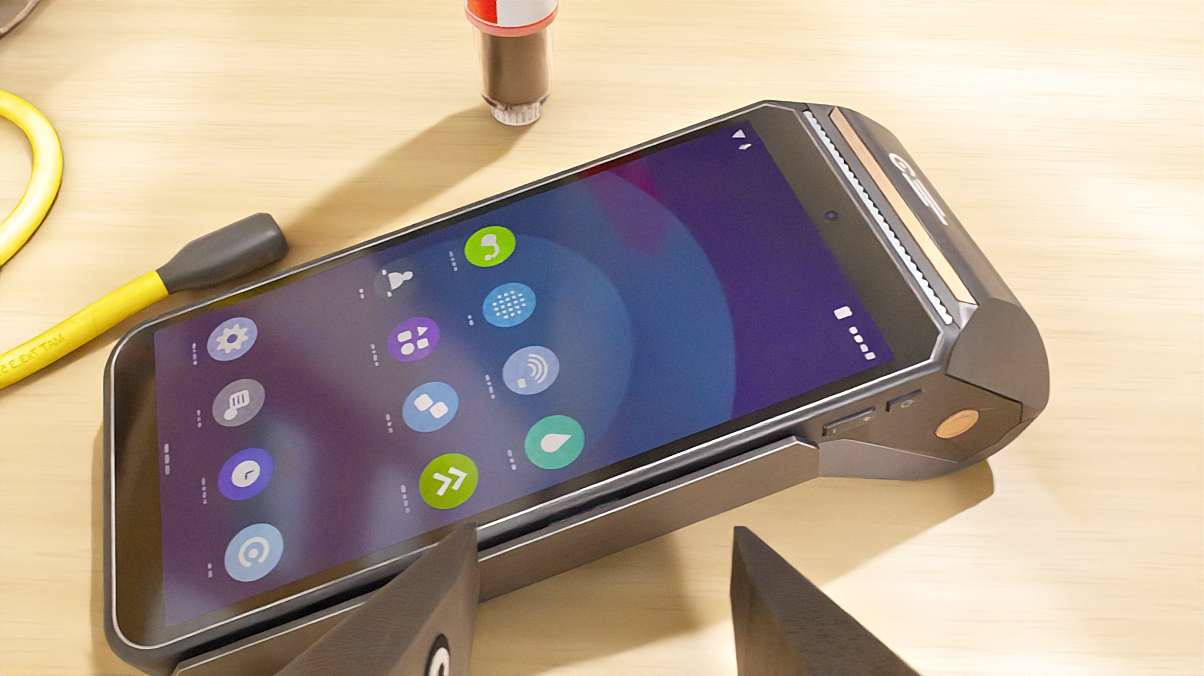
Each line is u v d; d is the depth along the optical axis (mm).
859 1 301
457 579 107
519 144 258
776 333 168
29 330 218
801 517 191
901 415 167
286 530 162
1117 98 273
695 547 187
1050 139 262
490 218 195
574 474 159
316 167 252
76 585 181
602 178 196
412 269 190
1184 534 190
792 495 194
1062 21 296
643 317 174
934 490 195
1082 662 174
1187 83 278
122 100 268
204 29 289
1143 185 251
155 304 223
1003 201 247
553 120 264
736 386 163
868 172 185
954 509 193
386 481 164
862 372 161
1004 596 182
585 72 278
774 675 100
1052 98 273
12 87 271
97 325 211
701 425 160
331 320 186
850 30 292
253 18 292
